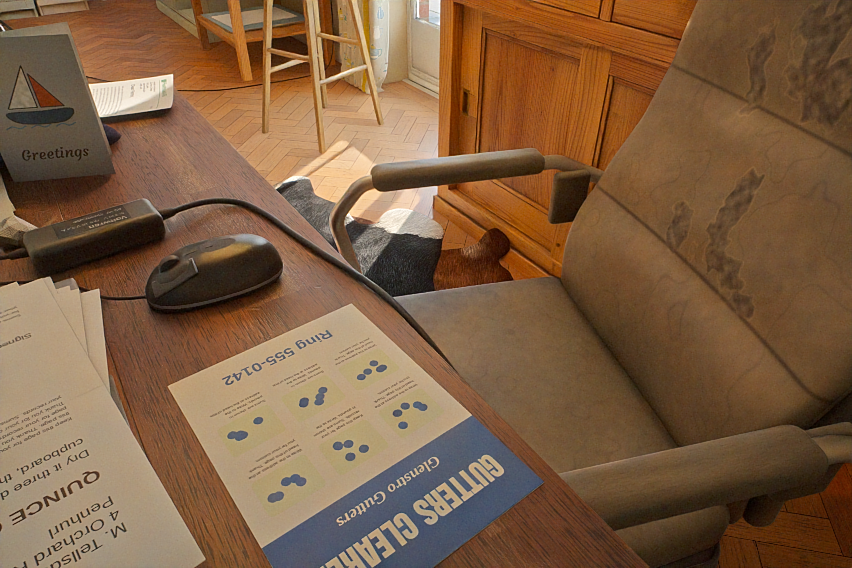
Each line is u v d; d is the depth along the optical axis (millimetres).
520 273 1808
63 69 589
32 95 598
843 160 585
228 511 329
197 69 3424
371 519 324
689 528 634
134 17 4433
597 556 308
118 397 371
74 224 521
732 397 622
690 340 688
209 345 437
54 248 496
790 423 569
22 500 304
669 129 791
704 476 444
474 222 1936
